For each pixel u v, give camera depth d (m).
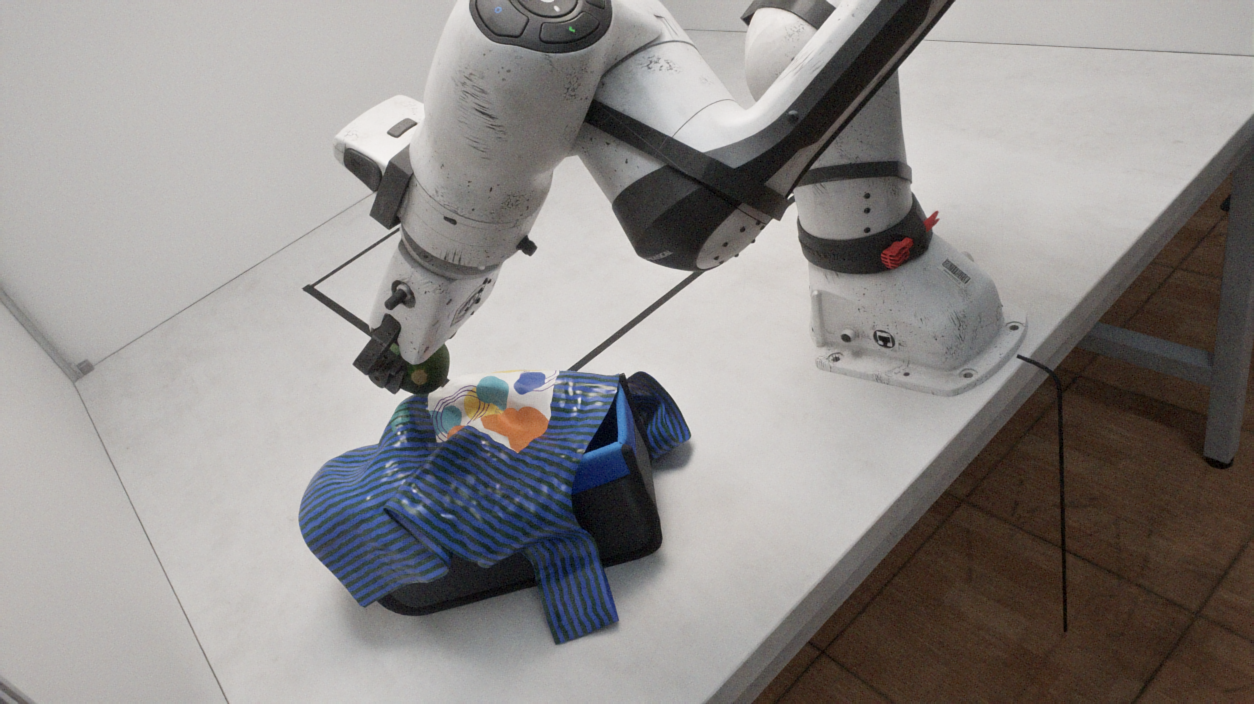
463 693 0.737
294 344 1.336
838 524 0.751
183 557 1.006
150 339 1.525
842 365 0.892
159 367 1.424
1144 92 1.133
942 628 1.423
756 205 0.477
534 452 0.737
